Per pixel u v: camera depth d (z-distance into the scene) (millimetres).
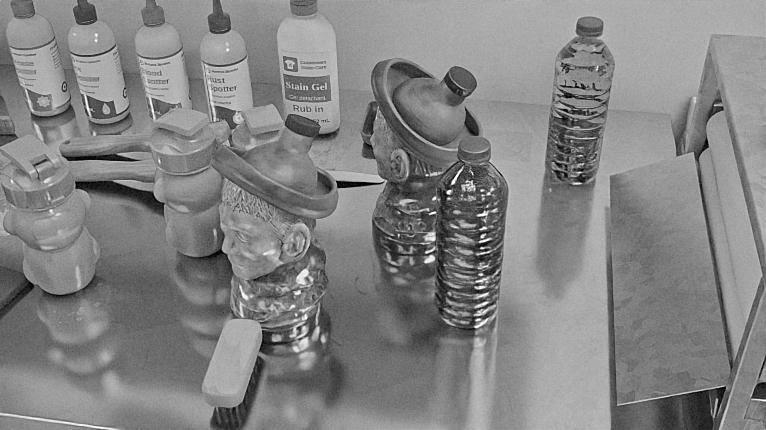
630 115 1198
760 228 685
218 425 796
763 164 752
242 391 792
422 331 884
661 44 1147
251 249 809
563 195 1059
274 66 1267
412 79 907
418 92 886
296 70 1112
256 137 894
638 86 1187
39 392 830
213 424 797
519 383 829
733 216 835
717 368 760
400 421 796
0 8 1289
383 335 881
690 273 864
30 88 1188
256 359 858
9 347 876
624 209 988
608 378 832
